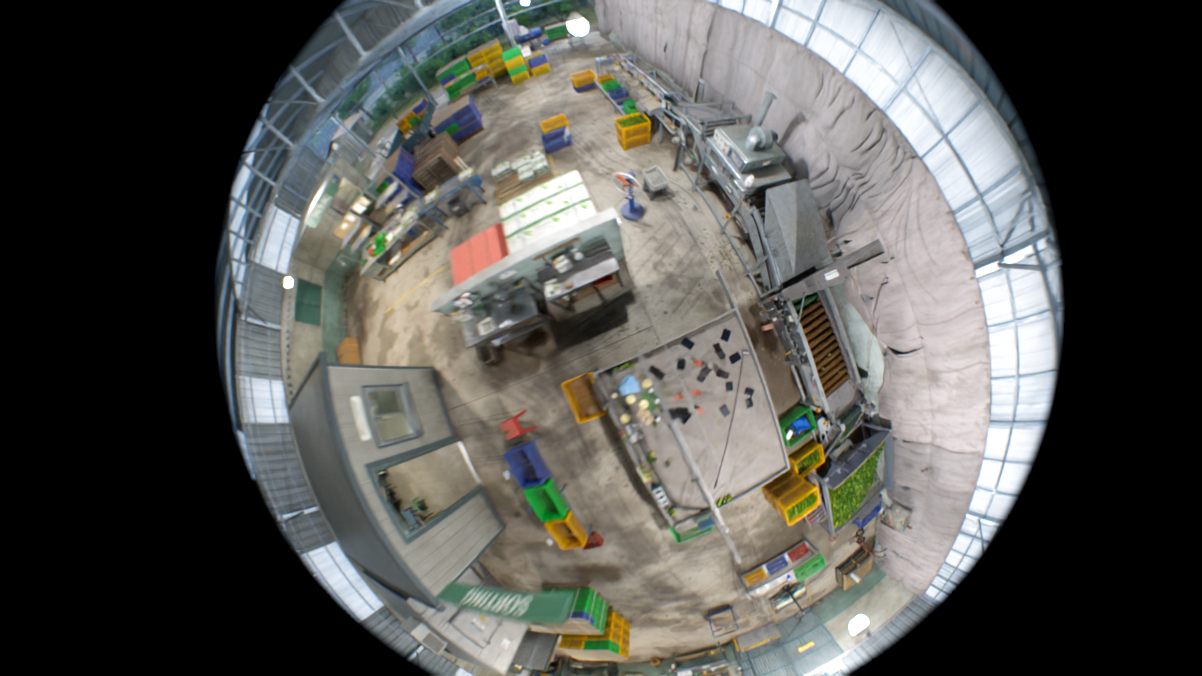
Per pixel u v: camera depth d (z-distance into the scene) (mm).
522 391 3529
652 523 3036
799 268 2661
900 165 1402
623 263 3924
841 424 2433
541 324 3542
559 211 2870
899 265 2005
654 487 2543
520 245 2784
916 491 1489
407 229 3282
